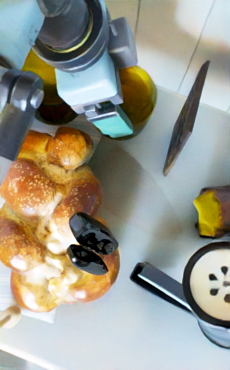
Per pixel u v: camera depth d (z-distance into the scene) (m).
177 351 0.561
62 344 0.556
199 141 0.617
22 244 0.506
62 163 0.542
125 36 0.430
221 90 0.804
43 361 0.552
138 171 0.604
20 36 0.323
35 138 0.553
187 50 0.731
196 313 0.333
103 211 0.591
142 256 0.582
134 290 0.573
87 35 0.399
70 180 0.547
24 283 0.524
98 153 0.606
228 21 0.632
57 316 0.562
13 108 0.276
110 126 0.503
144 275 0.490
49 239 0.523
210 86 0.805
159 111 0.623
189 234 0.590
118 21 0.434
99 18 0.403
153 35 0.730
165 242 0.587
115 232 0.586
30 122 0.284
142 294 0.572
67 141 0.543
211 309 0.335
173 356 0.560
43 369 1.370
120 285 0.573
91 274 0.522
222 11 0.618
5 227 0.522
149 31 0.724
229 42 0.672
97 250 0.502
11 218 0.536
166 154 0.611
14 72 0.279
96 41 0.396
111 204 0.593
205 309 0.336
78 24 0.382
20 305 0.538
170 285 0.498
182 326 0.567
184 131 0.450
